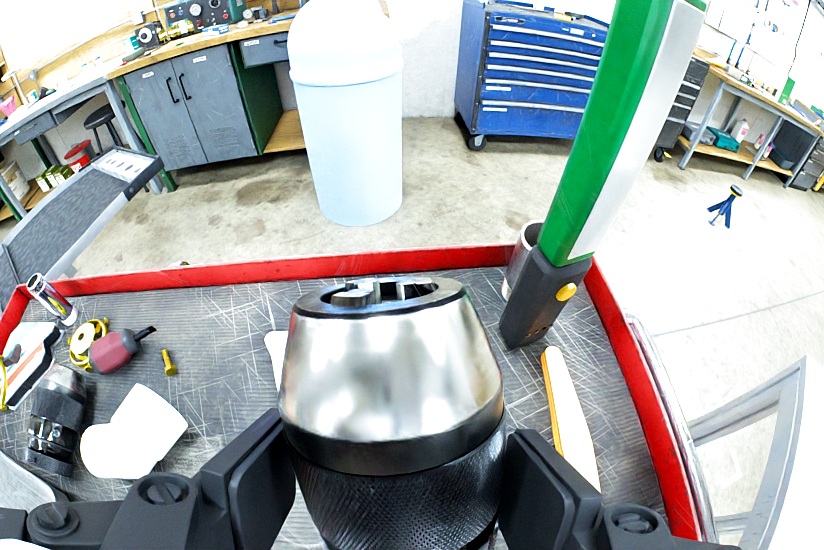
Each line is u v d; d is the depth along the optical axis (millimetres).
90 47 1363
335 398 55
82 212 637
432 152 2099
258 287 329
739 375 1107
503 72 1646
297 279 340
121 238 1582
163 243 1552
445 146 2156
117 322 291
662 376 291
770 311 1335
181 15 1260
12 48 954
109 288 310
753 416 330
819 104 1941
